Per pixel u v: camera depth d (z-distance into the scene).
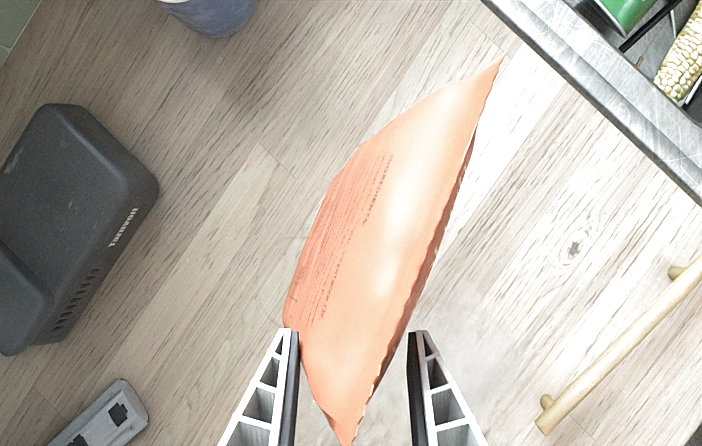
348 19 0.492
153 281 0.513
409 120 0.153
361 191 0.160
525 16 0.475
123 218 0.476
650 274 0.475
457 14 0.484
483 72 0.138
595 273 0.479
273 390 0.142
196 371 0.512
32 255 0.470
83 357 0.521
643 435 0.479
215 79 0.504
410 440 0.496
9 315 0.454
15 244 0.471
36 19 0.517
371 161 0.163
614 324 0.479
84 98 0.515
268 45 0.499
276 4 0.497
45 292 0.460
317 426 0.503
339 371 0.140
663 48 0.631
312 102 0.497
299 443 0.505
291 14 0.496
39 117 0.467
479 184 0.486
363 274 0.144
